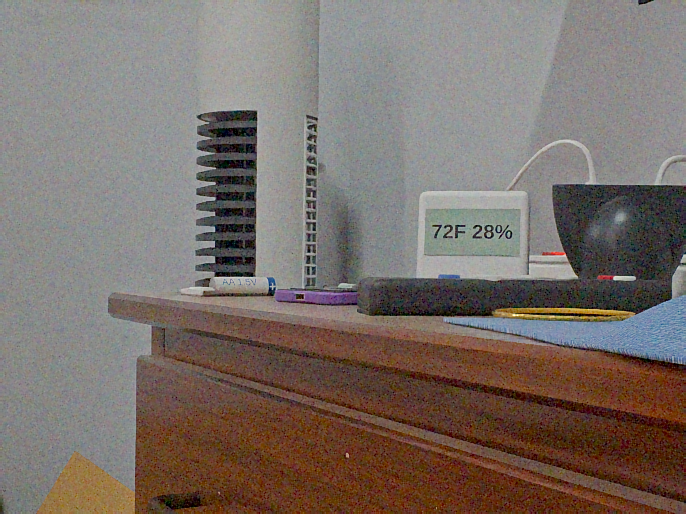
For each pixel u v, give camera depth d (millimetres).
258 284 813
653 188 665
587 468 389
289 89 1121
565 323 461
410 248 1275
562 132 1024
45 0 1244
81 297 1263
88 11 1266
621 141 950
